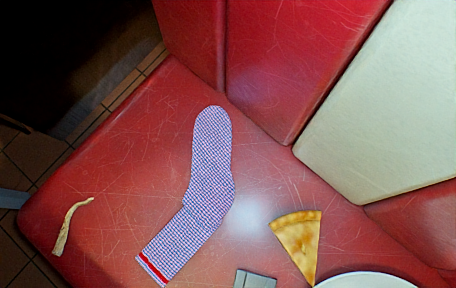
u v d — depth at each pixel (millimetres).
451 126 260
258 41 365
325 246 551
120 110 615
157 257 553
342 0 245
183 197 563
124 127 603
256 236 558
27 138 1089
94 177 587
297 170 577
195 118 602
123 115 609
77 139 1082
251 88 472
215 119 596
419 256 508
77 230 570
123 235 566
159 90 615
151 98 612
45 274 1003
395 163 359
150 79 625
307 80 355
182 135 596
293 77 371
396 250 545
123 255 560
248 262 550
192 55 535
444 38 212
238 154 586
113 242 564
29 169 1069
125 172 587
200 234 558
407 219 441
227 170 577
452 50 214
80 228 571
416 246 488
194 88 613
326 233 555
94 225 571
